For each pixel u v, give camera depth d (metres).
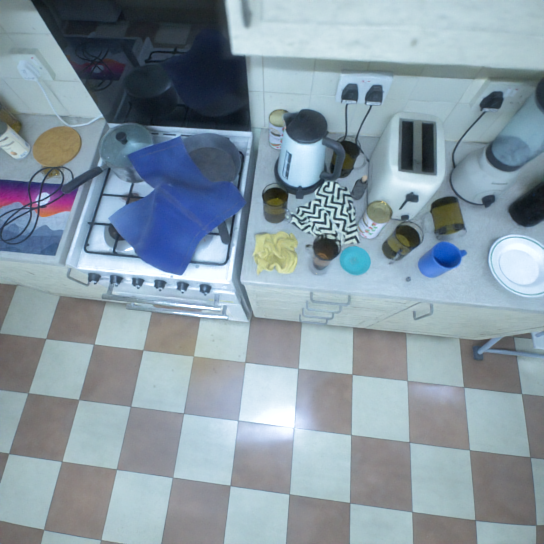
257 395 1.661
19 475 1.578
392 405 1.621
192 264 0.993
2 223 1.021
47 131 1.130
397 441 1.567
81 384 1.710
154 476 1.555
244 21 0.450
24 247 0.990
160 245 0.892
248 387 1.675
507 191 0.995
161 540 1.469
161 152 1.007
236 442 1.592
